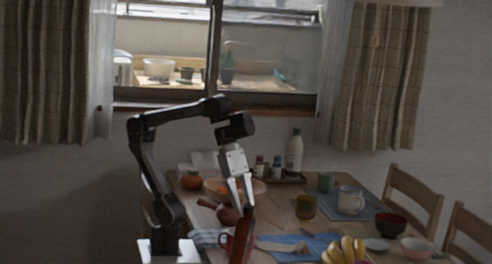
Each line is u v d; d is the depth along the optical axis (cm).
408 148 354.8
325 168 358.5
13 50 300.8
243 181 226.2
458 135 371.8
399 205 329.0
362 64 338.5
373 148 347.5
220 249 254.2
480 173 380.4
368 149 348.4
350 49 334.6
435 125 367.2
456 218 292.1
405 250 254.7
